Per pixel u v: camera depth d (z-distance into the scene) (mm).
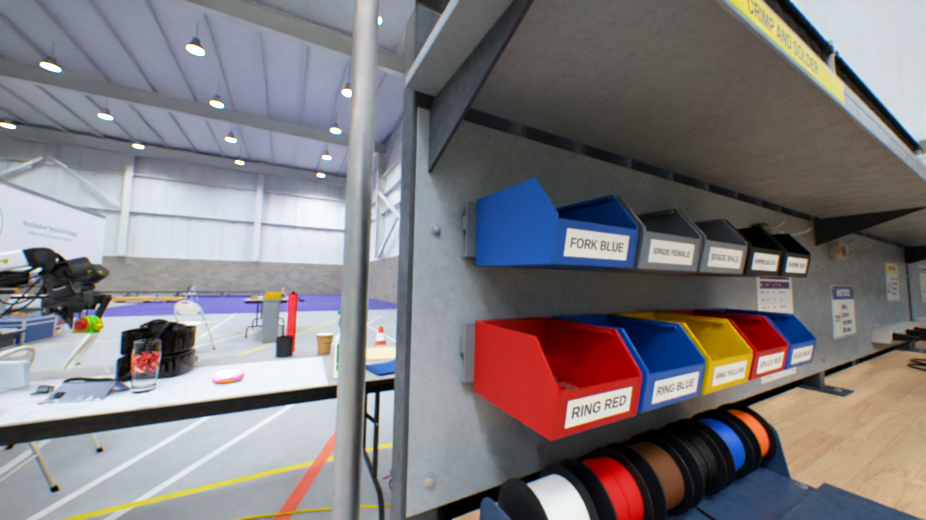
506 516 295
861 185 669
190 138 21054
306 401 1262
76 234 11740
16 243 9170
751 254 434
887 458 552
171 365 1341
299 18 11278
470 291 378
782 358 465
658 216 410
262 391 1195
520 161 425
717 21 260
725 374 384
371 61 505
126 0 10646
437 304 356
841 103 344
